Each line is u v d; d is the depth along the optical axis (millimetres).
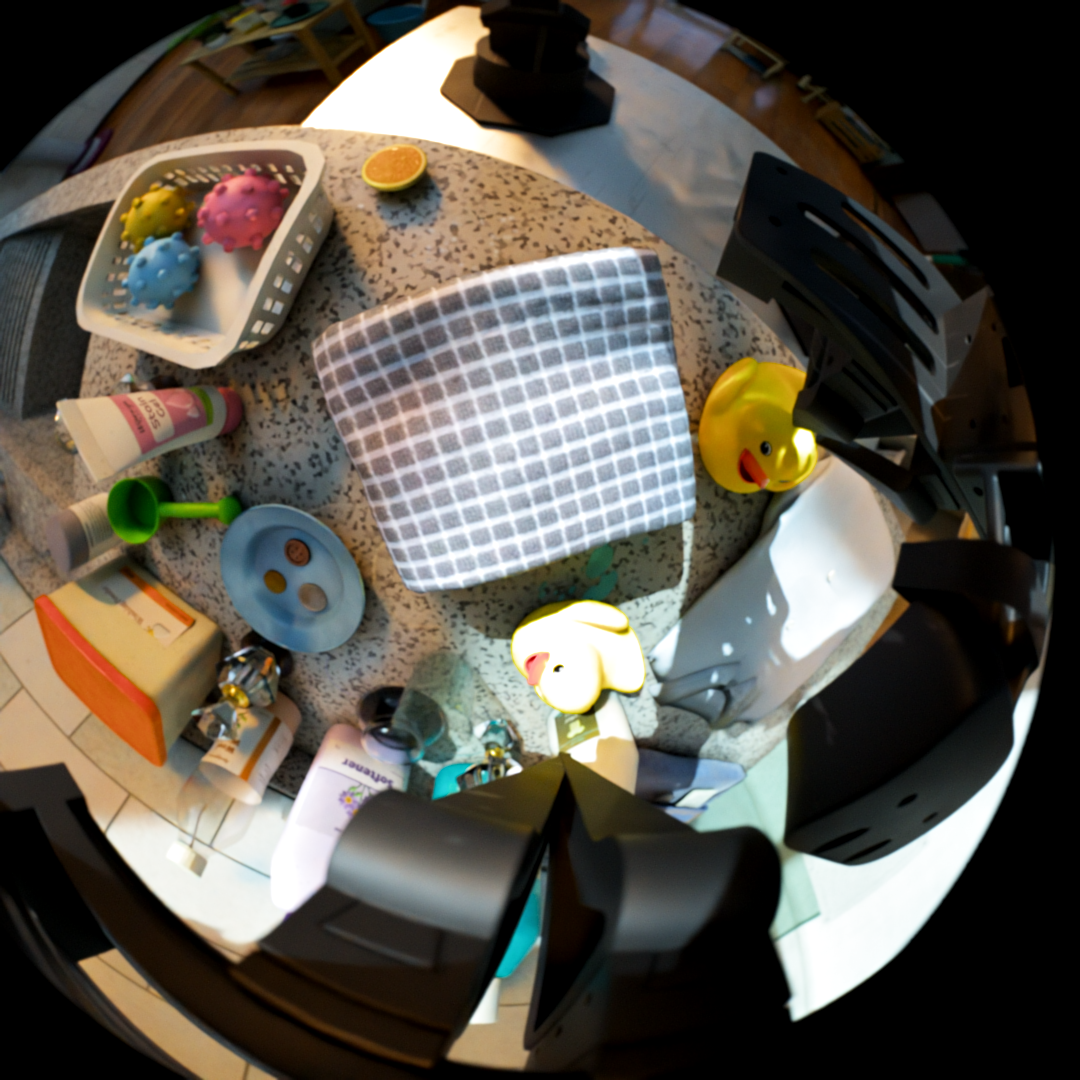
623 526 171
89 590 222
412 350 139
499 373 143
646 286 115
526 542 172
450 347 139
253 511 230
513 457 156
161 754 222
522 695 301
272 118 563
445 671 296
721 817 553
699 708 296
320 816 238
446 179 151
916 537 421
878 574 198
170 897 154
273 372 211
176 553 278
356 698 321
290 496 246
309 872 192
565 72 118
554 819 71
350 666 305
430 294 126
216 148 91
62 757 183
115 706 201
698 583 245
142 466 246
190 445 235
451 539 175
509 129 215
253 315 148
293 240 140
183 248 142
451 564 179
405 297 128
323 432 226
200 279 177
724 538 229
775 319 268
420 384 150
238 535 241
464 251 173
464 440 156
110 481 254
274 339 202
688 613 250
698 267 157
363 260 178
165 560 282
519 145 226
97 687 196
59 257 198
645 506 166
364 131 131
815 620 239
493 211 160
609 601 257
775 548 214
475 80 163
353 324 133
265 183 120
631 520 169
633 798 54
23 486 271
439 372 146
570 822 55
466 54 142
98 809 175
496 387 146
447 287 124
